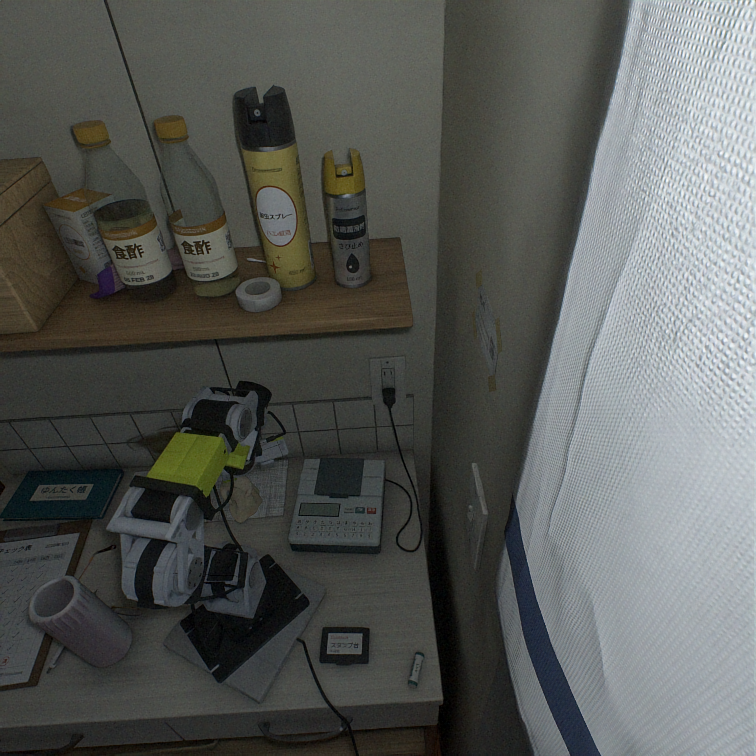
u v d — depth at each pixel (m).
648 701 0.117
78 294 0.720
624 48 0.103
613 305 0.110
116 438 1.076
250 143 0.576
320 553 0.965
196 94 0.665
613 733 0.137
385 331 0.931
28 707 0.793
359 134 0.706
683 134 0.082
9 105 0.665
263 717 0.833
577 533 0.140
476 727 0.703
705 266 0.079
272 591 0.889
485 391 0.524
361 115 0.690
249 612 0.782
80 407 1.025
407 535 0.985
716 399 0.081
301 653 0.834
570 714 0.164
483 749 0.752
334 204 0.624
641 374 0.100
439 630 1.237
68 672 0.829
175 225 0.626
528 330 0.363
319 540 0.933
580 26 0.248
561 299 0.146
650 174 0.092
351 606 0.887
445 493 0.934
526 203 0.350
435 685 0.790
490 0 0.410
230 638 0.833
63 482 1.100
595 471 0.125
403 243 0.817
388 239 0.801
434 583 1.297
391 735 1.125
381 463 1.055
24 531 1.015
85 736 0.860
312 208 0.773
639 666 0.118
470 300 0.575
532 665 0.194
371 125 0.699
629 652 0.121
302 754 1.106
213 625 0.850
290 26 0.621
